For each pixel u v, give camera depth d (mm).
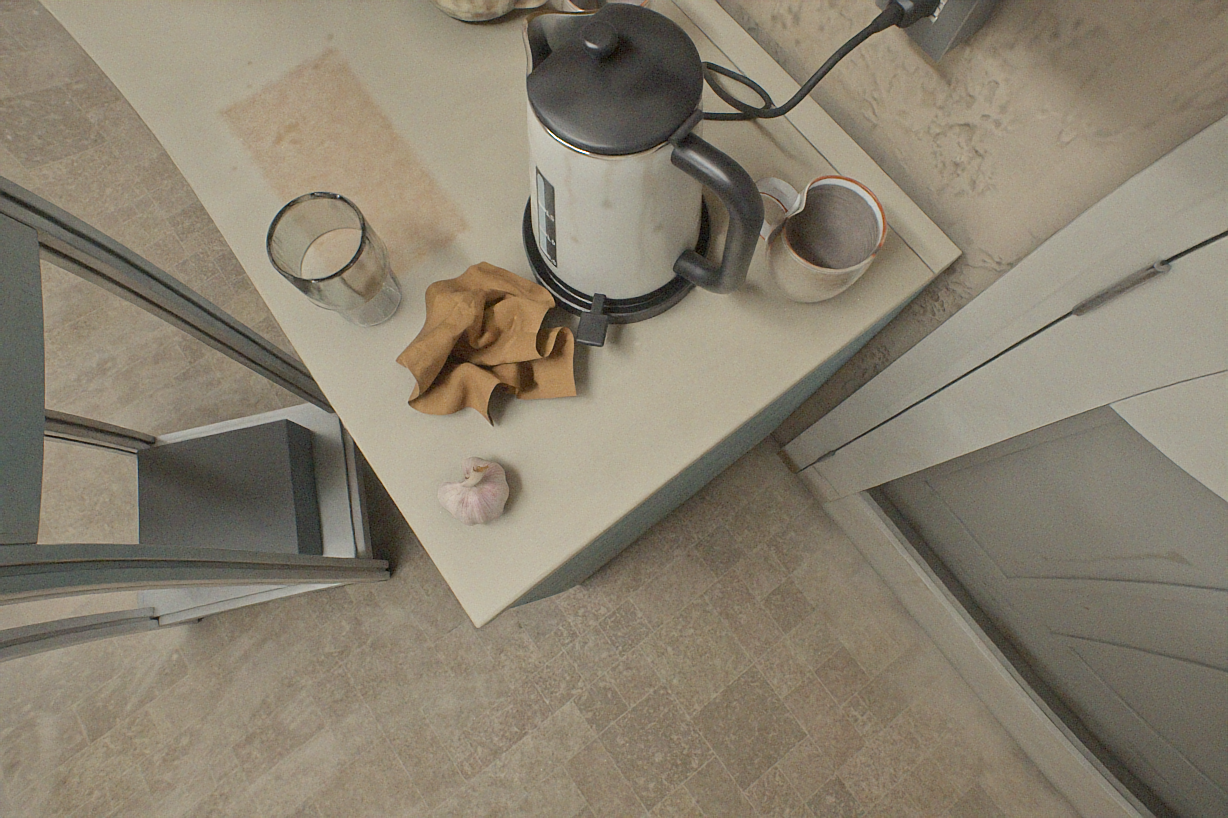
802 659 1376
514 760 1330
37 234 662
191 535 1204
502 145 666
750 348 607
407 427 590
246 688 1368
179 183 1685
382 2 715
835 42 629
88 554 622
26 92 1743
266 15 710
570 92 418
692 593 1412
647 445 584
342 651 1386
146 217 1659
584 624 1397
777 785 1314
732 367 603
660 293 601
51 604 1419
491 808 1307
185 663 1382
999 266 627
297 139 670
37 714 1368
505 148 665
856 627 1392
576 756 1331
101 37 698
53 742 1355
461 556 560
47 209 679
